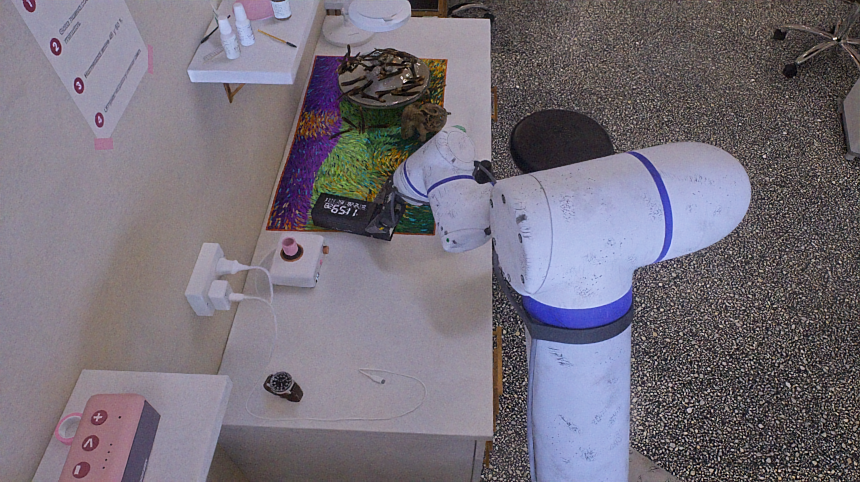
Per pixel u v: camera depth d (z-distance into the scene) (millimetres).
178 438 708
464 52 1863
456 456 1207
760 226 2409
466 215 1128
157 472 684
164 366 983
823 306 2175
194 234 1077
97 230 789
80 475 614
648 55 3129
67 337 736
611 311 606
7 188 630
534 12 3387
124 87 838
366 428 1124
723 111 2848
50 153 694
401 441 1155
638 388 1982
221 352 1219
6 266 633
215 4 1133
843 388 1978
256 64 1030
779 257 2313
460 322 1265
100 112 784
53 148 699
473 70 1806
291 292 1314
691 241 595
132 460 646
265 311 1284
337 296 1307
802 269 2277
